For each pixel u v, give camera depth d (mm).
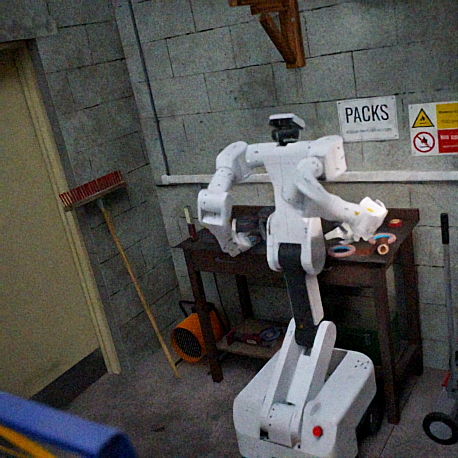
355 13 2632
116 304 3487
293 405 2691
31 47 2979
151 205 3720
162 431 3022
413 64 2579
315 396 2475
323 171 2111
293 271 2460
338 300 3298
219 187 2304
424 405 2848
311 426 2345
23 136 3087
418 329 2993
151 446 2924
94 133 3290
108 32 3353
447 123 2592
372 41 2639
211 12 3035
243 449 2560
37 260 3192
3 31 2776
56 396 3335
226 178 2324
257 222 3157
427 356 3118
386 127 2752
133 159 3565
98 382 3592
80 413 3310
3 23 2774
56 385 3332
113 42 3389
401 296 3065
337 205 2013
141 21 3303
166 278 3873
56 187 3242
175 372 3463
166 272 3870
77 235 3322
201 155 3440
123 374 3628
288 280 2500
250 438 2505
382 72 2667
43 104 3087
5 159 3001
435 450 2554
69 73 3125
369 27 2622
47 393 3281
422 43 2525
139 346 3672
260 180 3237
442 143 2638
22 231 3103
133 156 3564
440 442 2573
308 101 2926
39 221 3193
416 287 2933
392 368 2648
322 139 2203
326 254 2609
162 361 3693
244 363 3499
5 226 3015
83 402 3411
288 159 2317
